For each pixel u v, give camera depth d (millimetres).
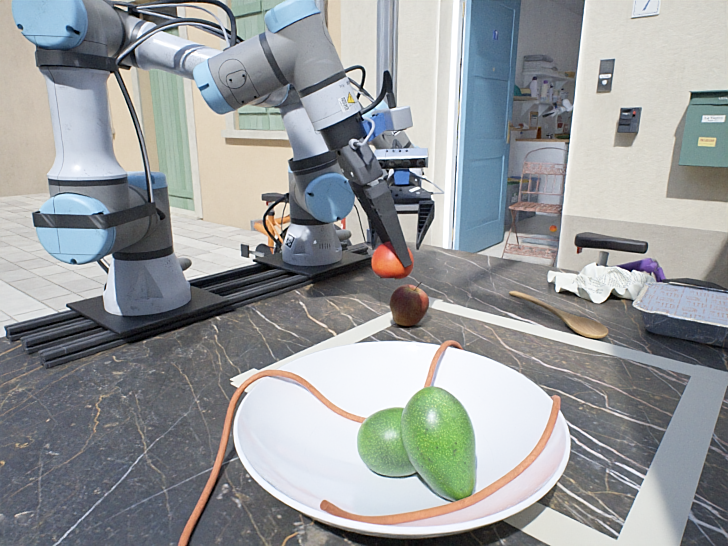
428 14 3517
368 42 3878
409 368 561
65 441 507
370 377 553
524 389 489
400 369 561
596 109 2960
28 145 7718
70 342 686
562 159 5954
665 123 2759
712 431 528
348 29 3973
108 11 633
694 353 708
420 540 388
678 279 1898
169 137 6181
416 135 3768
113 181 640
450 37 3611
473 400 515
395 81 1294
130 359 682
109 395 592
